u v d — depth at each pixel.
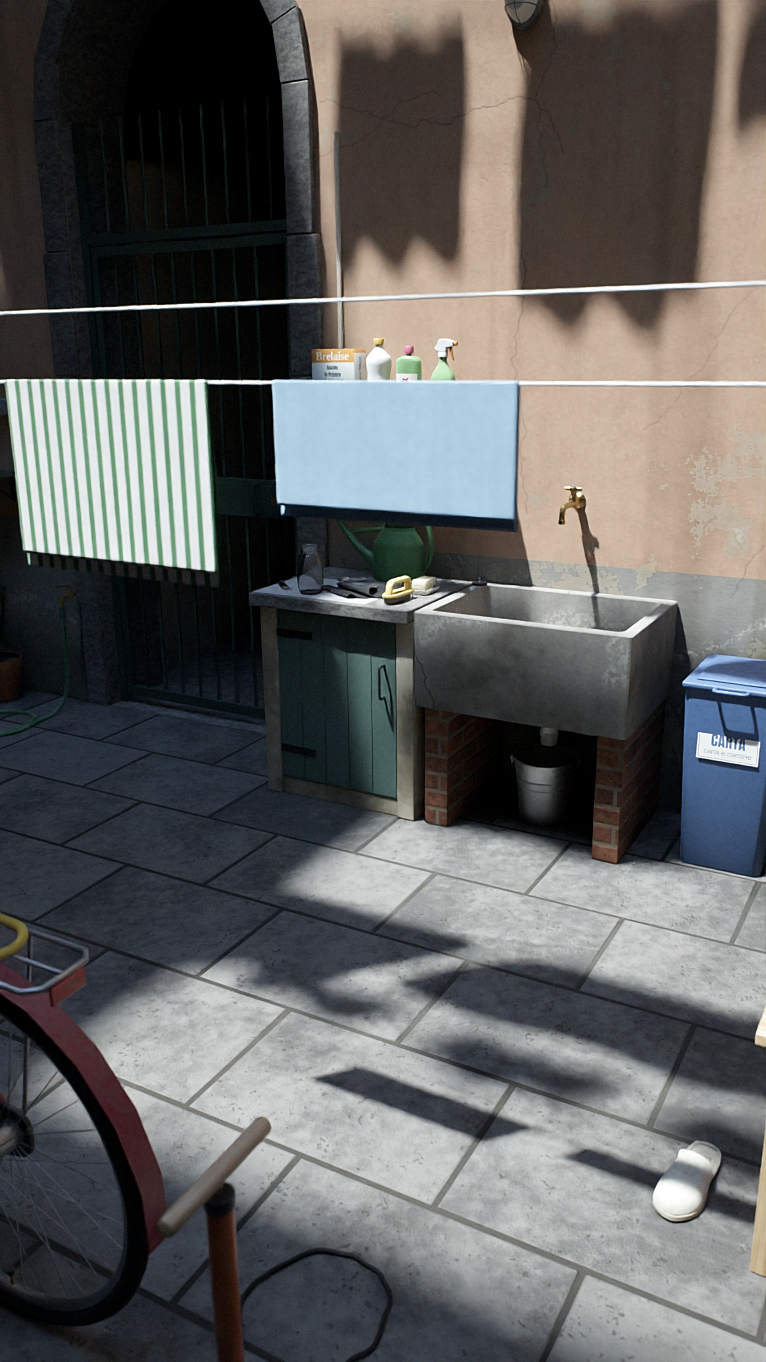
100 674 5.179
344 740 3.957
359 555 4.318
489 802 4.053
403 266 3.902
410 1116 2.390
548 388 3.757
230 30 7.497
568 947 3.060
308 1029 2.704
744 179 3.285
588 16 3.380
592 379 3.674
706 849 3.499
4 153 4.665
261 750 4.615
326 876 3.494
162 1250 2.040
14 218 4.734
